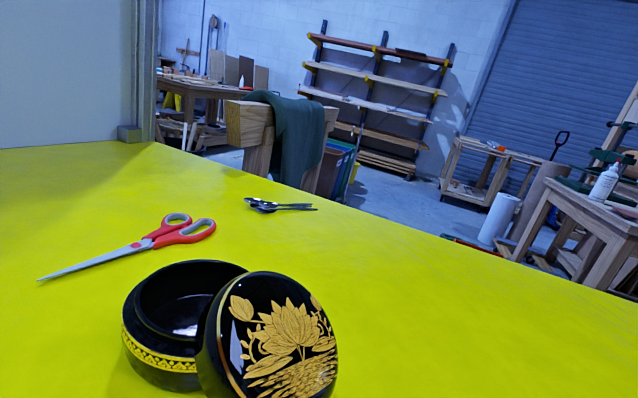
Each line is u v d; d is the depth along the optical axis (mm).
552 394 314
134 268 350
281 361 210
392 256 519
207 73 6276
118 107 754
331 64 5457
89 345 252
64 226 393
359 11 5090
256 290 236
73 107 661
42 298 284
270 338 215
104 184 529
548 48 4422
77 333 259
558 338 406
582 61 4332
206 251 412
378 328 347
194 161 754
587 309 498
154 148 780
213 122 4458
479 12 4585
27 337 246
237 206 567
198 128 3047
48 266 323
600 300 539
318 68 5361
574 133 4571
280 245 470
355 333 332
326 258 464
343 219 622
